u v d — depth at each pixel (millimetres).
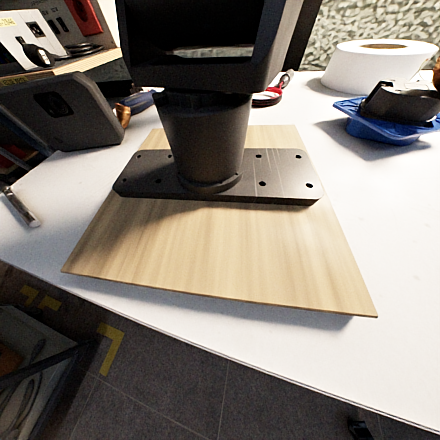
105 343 629
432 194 118
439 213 108
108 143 210
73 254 102
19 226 143
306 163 119
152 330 643
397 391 62
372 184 130
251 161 126
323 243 90
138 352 602
